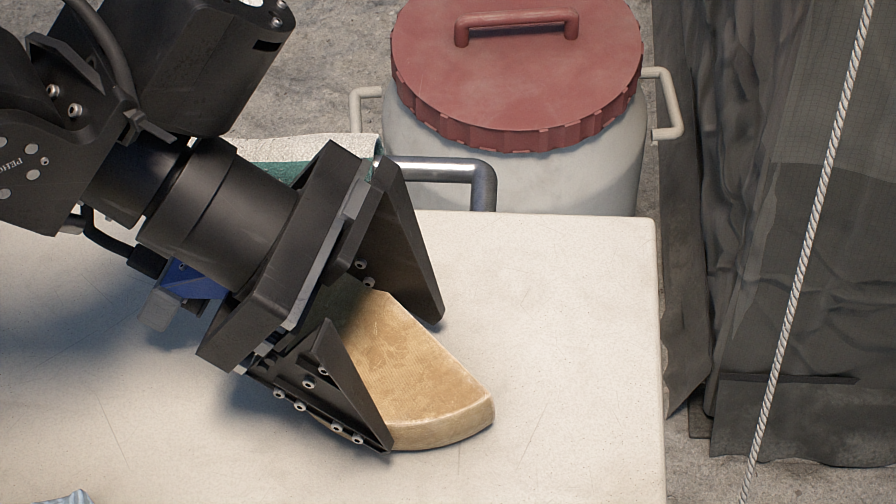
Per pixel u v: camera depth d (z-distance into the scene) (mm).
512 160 1446
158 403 706
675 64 1868
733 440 1564
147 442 691
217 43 564
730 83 1413
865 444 1551
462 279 752
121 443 691
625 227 772
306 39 2041
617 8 1514
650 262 757
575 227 773
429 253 763
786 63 1186
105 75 554
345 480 675
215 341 623
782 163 1251
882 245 1301
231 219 607
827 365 1475
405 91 1459
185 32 551
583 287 746
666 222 1755
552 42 1482
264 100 1963
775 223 1319
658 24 2009
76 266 763
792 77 1165
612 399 701
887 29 1110
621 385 707
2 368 721
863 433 1550
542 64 1462
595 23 1500
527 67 1459
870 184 1242
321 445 688
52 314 742
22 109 536
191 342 729
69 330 736
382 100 1958
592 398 702
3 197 550
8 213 557
